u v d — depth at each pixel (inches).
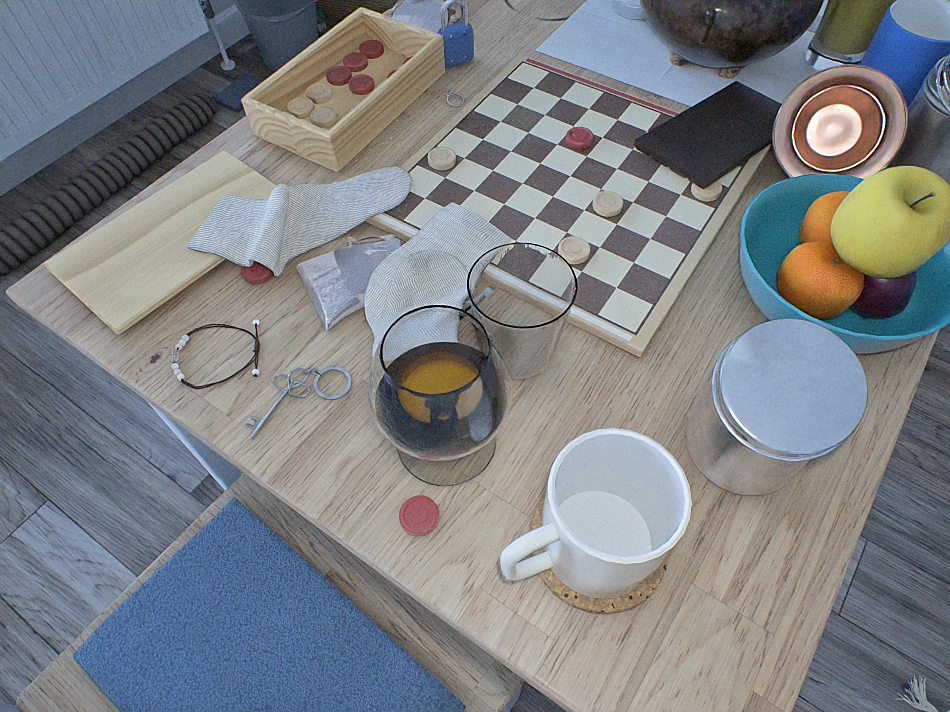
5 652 43.93
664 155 25.27
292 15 72.38
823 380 15.78
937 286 21.20
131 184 68.46
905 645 43.74
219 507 30.79
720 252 23.99
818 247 20.28
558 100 28.19
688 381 21.03
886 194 18.12
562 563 15.92
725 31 25.68
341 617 27.23
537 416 20.38
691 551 18.07
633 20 32.19
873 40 26.42
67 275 22.86
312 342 21.96
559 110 27.82
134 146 67.41
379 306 22.15
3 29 56.69
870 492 18.95
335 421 20.34
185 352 21.78
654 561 14.43
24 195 67.69
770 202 22.58
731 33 25.69
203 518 30.51
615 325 21.71
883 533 47.86
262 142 27.51
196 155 27.09
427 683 25.50
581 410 20.48
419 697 25.24
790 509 18.70
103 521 48.79
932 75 23.34
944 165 24.22
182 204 24.71
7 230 60.67
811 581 17.61
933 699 42.00
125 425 53.13
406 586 17.67
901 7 26.31
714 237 23.99
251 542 28.98
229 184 25.28
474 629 17.02
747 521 18.52
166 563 28.50
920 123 23.98
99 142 72.13
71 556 47.40
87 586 46.24
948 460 50.93
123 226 24.12
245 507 29.86
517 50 30.95
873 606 45.10
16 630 44.68
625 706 16.03
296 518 30.47
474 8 32.94
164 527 48.51
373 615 28.12
